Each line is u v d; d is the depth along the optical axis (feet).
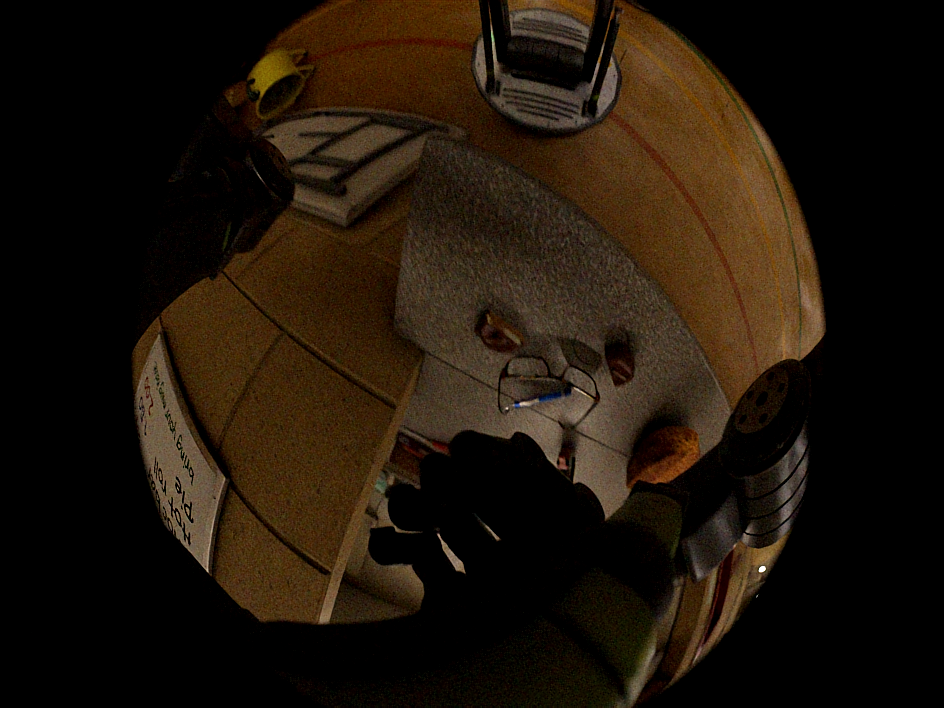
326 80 1.424
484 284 0.734
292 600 0.288
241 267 0.801
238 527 0.310
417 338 1.042
